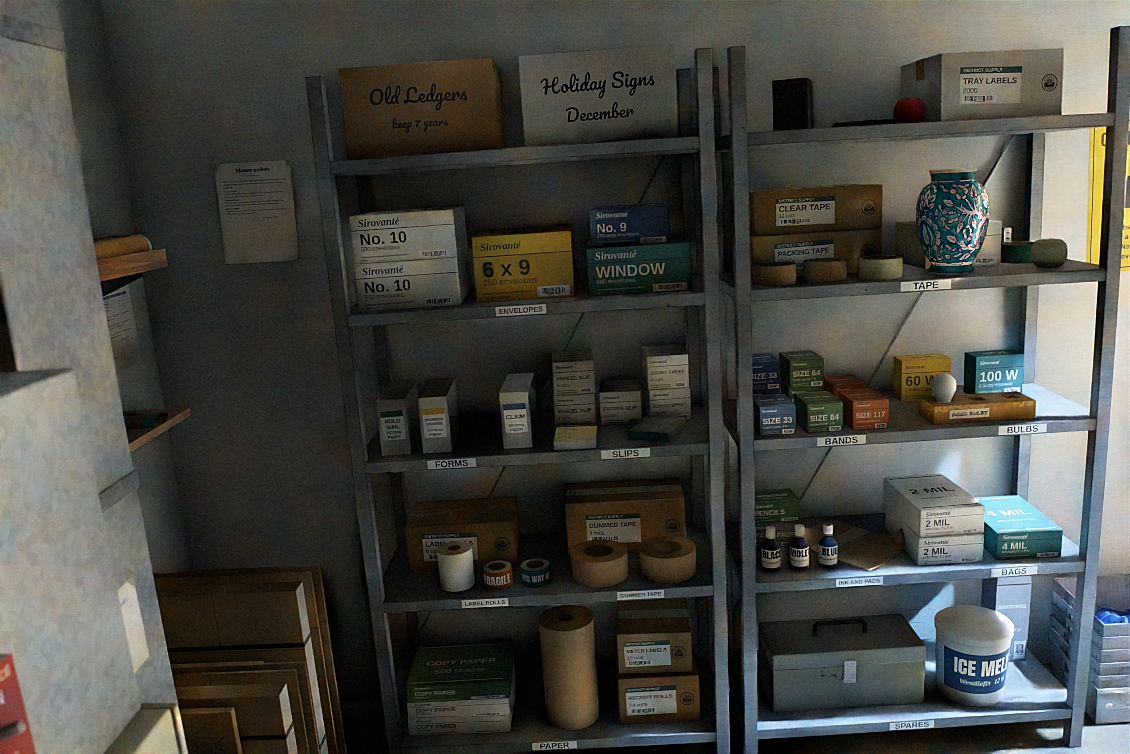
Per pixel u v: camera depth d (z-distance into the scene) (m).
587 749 2.509
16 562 0.835
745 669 2.308
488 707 2.402
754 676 2.313
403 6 2.353
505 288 2.165
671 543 2.377
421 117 2.070
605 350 2.553
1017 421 2.172
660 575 2.284
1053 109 2.081
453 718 2.411
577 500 2.468
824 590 2.709
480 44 2.372
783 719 2.387
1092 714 2.448
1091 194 2.433
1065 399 2.332
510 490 2.651
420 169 2.218
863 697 2.406
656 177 2.444
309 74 2.395
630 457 2.186
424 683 2.397
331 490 2.659
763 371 2.336
